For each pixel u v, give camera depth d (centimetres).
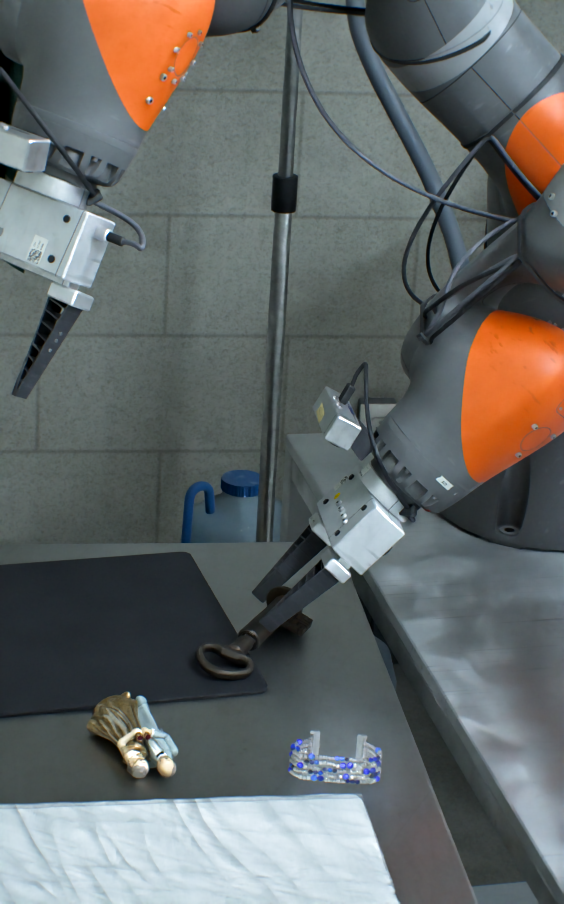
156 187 342.2
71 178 169.9
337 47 337.5
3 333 347.9
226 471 363.0
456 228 306.2
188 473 362.1
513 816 177.0
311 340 356.0
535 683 197.3
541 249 186.2
